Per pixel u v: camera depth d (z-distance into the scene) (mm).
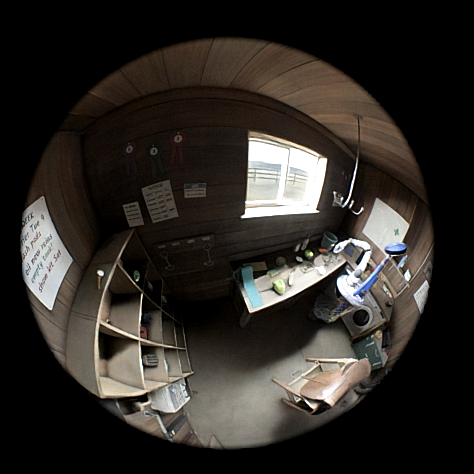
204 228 954
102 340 279
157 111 319
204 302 1752
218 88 297
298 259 1216
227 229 1023
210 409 393
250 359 1042
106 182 464
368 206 956
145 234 819
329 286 1571
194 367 931
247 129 560
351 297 757
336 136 566
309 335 1167
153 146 471
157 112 325
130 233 680
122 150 394
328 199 1137
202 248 1075
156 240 884
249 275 1029
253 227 1088
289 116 485
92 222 491
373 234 863
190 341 1237
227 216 947
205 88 283
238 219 990
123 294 632
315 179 1031
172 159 569
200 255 1120
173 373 596
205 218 904
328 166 831
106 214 589
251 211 1034
